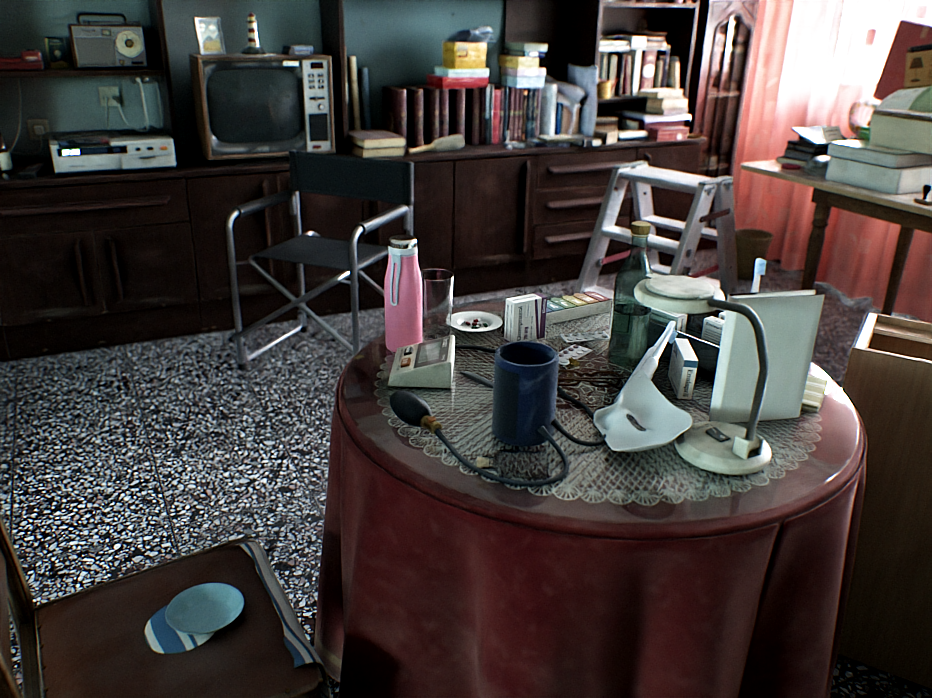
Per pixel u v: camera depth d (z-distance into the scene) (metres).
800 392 1.319
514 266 4.170
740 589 1.106
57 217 3.114
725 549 1.072
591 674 1.137
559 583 1.076
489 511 1.096
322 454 2.644
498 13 4.070
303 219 3.546
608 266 4.445
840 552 1.196
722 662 1.136
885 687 1.788
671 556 1.069
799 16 4.135
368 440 1.263
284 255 3.092
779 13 4.277
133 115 3.512
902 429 1.636
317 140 3.475
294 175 3.323
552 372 1.200
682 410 1.276
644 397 1.315
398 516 1.186
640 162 3.354
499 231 4.012
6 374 3.147
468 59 3.803
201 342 3.476
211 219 3.372
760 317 1.247
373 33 3.832
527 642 1.111
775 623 1.205
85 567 2.102
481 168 3.840
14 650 1.834
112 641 1.231
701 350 1.466
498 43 4.128
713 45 4.427
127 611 1.291
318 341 3.513
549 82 4.181
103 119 3.466
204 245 3.398
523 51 3.921
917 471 1.648
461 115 3.891
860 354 1.630
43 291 3.188
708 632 1.105
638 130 4.273
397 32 3.881
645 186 3.418
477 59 3.825
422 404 1.262
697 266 4.643
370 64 3.880
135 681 1.159
